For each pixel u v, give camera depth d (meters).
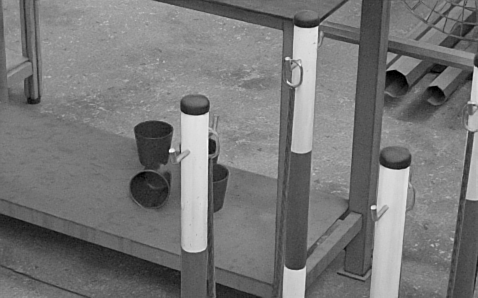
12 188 3.370
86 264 3.415
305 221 2.406
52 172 3.442
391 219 1.870
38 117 3.696
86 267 3.403
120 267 3.406
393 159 1.827
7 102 3.917
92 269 3.396
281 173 2.885
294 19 2.234
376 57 3.110
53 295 3.297
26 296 3.291
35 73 4.111
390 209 1.863
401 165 1.830
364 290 3.339
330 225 3.250
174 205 3.315
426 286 3.359
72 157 3.510
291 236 2.416
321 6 2.735
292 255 2.432
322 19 2.694
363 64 3.133
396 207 1.861
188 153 1.982
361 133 3.211
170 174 3.336
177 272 3.392
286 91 2.794
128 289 3.324
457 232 2.204
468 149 2.144
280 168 2.880
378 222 1.884
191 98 1.961
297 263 2.439
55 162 3.486
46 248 3.474
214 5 2.799
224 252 3.140
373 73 3.130
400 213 1.869
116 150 3.546
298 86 2.252
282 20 2.736
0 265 3.404
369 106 3.171
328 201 3.345
